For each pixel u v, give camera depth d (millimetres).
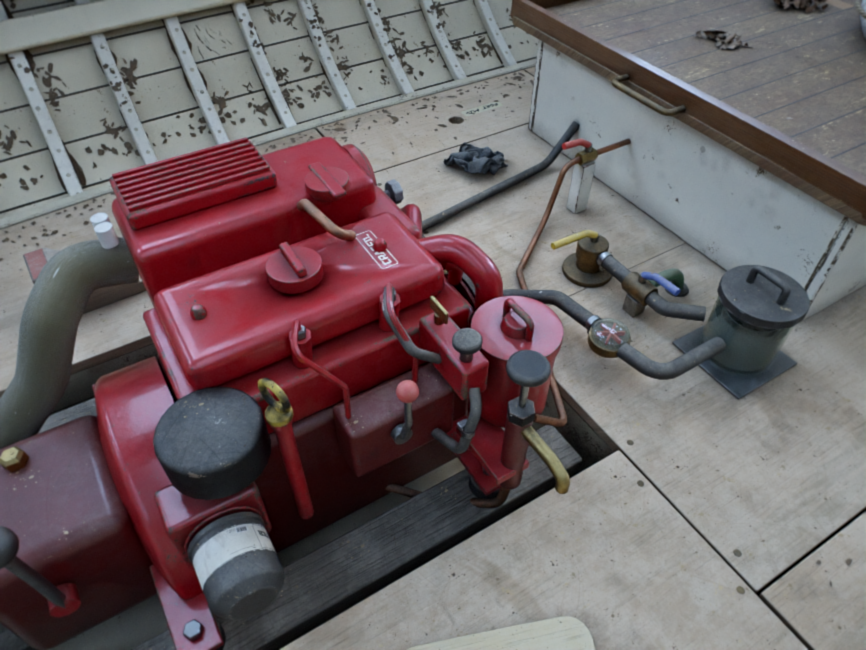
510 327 678
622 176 1167
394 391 703
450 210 1127
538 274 1041
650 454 808
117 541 671
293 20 1430
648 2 1264
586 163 1090
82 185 1220
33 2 1206
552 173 1243
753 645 653
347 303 667
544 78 1249
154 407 682
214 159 761
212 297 669
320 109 1424
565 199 1184
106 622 836
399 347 706
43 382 715
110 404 685
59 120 1232
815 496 769
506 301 685
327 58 1433
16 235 1102
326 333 669
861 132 924
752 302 823
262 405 647
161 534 646
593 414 850
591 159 1082
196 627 663
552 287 1020
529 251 1059
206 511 616
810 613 675
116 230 1113
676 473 790
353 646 650
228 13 1373
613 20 1201
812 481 783
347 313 669
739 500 765
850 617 673
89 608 717
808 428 837
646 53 1103
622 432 831
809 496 769
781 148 852
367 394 700
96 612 728
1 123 1193
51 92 1230
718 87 1018
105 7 1230
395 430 687
